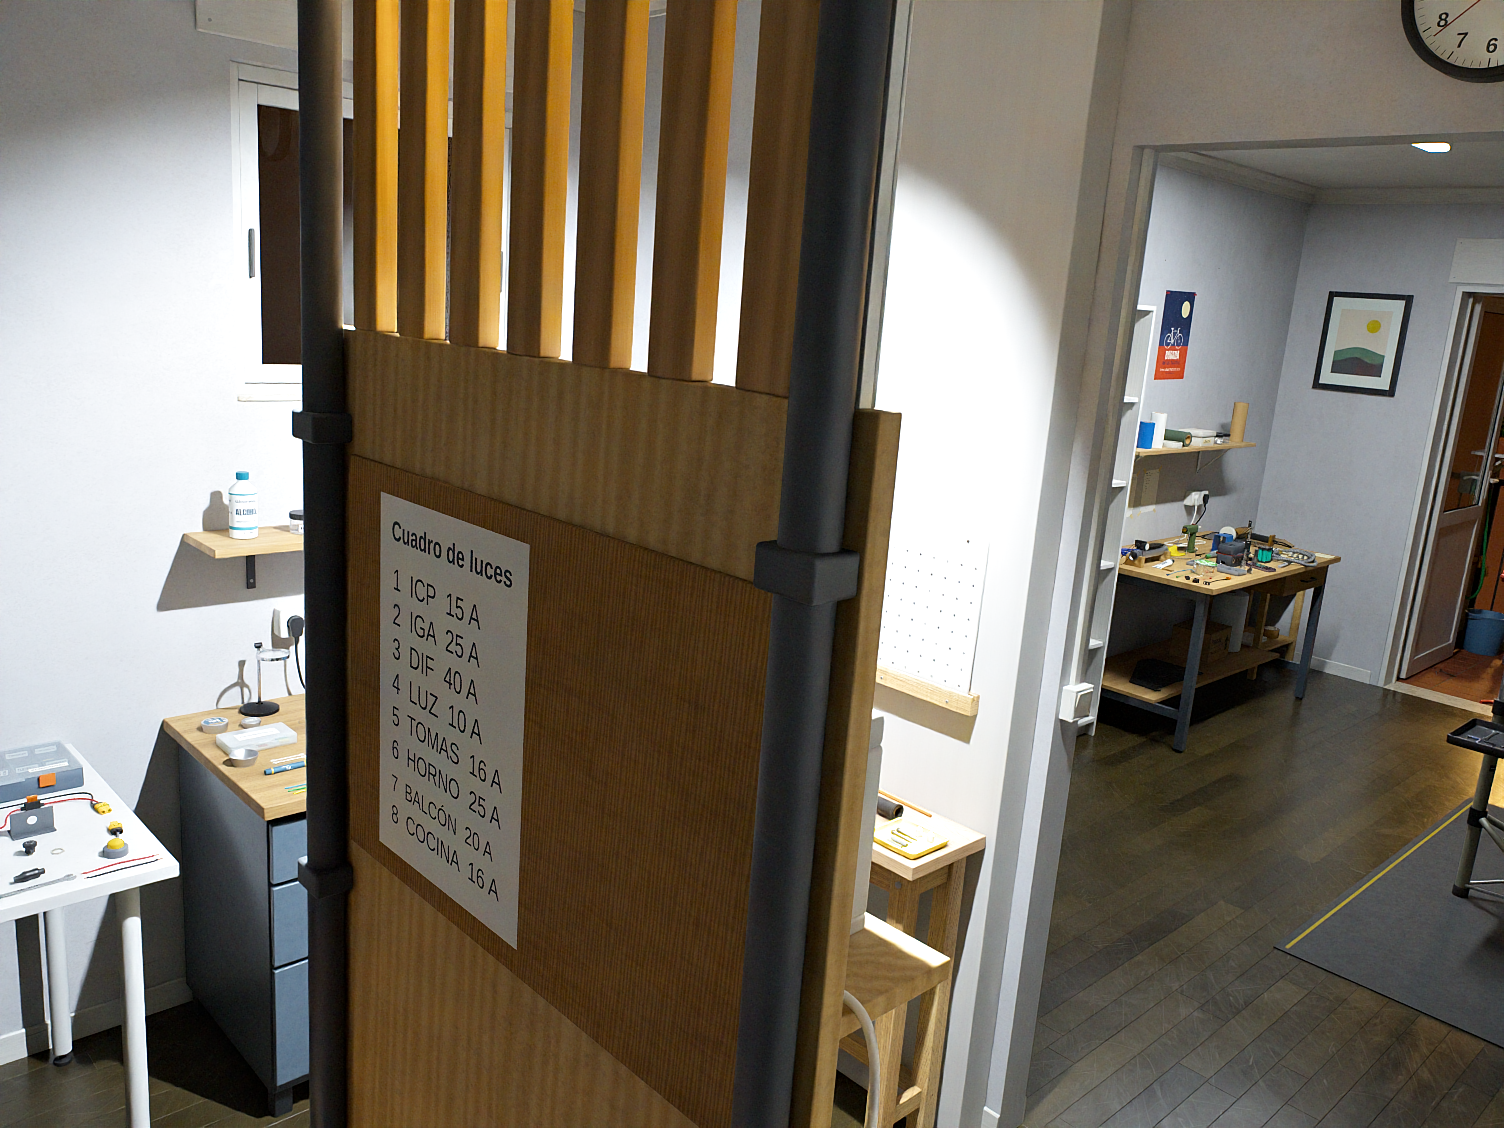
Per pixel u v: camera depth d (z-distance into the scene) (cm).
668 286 66.2
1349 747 543.9
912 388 251.2
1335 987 342.4
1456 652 726.7
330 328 93.8
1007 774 245.1
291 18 264.1
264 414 279.8
